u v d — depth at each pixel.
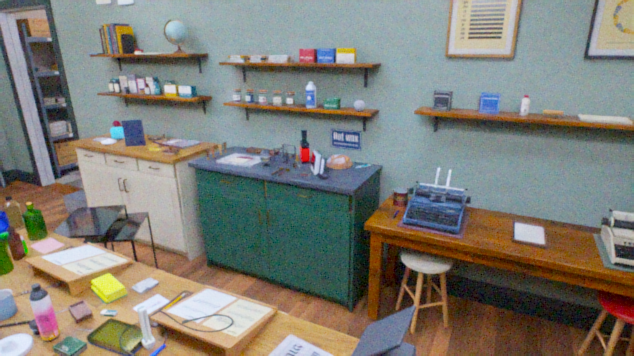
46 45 5.251
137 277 1.631
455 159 2.428
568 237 2.051
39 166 4.853
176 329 1.225
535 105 2.134
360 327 2.416
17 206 2.034
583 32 1.936
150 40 3.300
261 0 2.705
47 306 1.242
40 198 4.533
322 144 2.837
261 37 2.796
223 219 2.812
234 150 3.056
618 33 1.867
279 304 2.639
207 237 2.959
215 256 2.985
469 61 2.219
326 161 2.743
